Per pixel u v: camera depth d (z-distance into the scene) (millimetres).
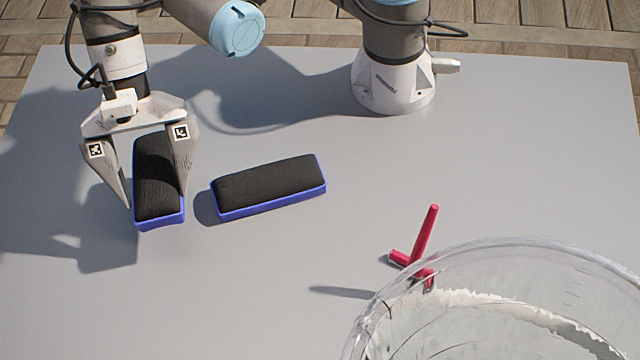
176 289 951
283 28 2359
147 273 964
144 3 772
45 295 954
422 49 1021
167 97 856
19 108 1121
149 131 1084
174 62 1153
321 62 1139
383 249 969
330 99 1100
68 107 1116
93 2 770
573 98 1087
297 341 909
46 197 1032
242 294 944
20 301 951
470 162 1033
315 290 943
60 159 1066
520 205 995
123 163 1056
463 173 1024
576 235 969
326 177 1029
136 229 999
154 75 1141
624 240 962
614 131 1053
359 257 964
